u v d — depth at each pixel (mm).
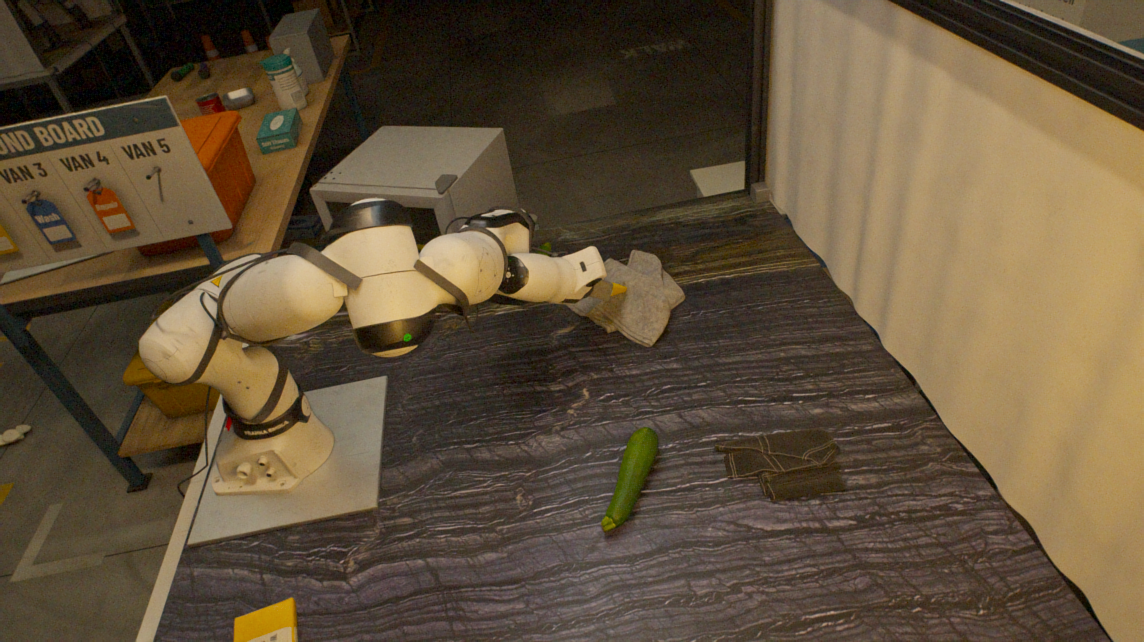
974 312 1028
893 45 1094
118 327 3291
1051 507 949
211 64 3432
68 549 2303
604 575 1042
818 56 1365
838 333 1367
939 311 1122
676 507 1115
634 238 1726
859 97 1237
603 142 4072
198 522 1216
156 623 1088
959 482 1077
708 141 3896
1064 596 923
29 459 2669
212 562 1159
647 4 6017
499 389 1381
